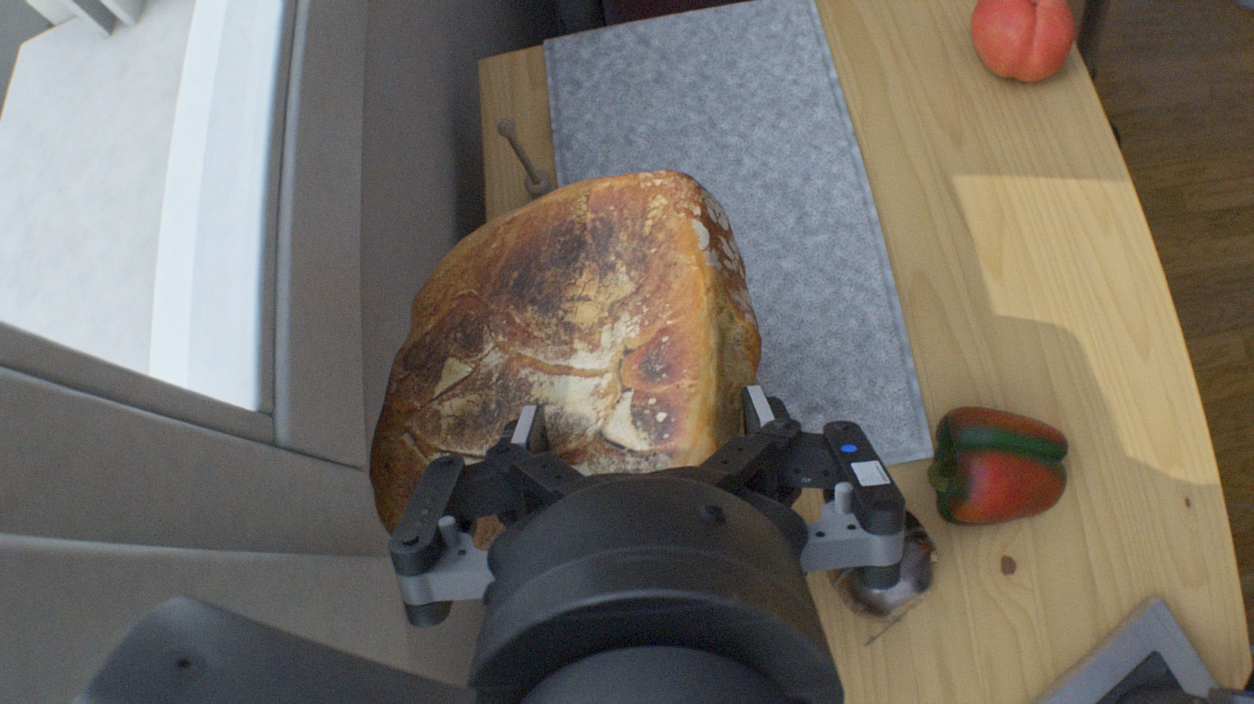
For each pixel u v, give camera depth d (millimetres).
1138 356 494
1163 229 1247
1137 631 430
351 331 296
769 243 548
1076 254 520
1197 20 1349
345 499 267
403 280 477
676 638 124
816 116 571
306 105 279
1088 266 516
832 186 554
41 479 131
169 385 184
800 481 239
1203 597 444
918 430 500
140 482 162
